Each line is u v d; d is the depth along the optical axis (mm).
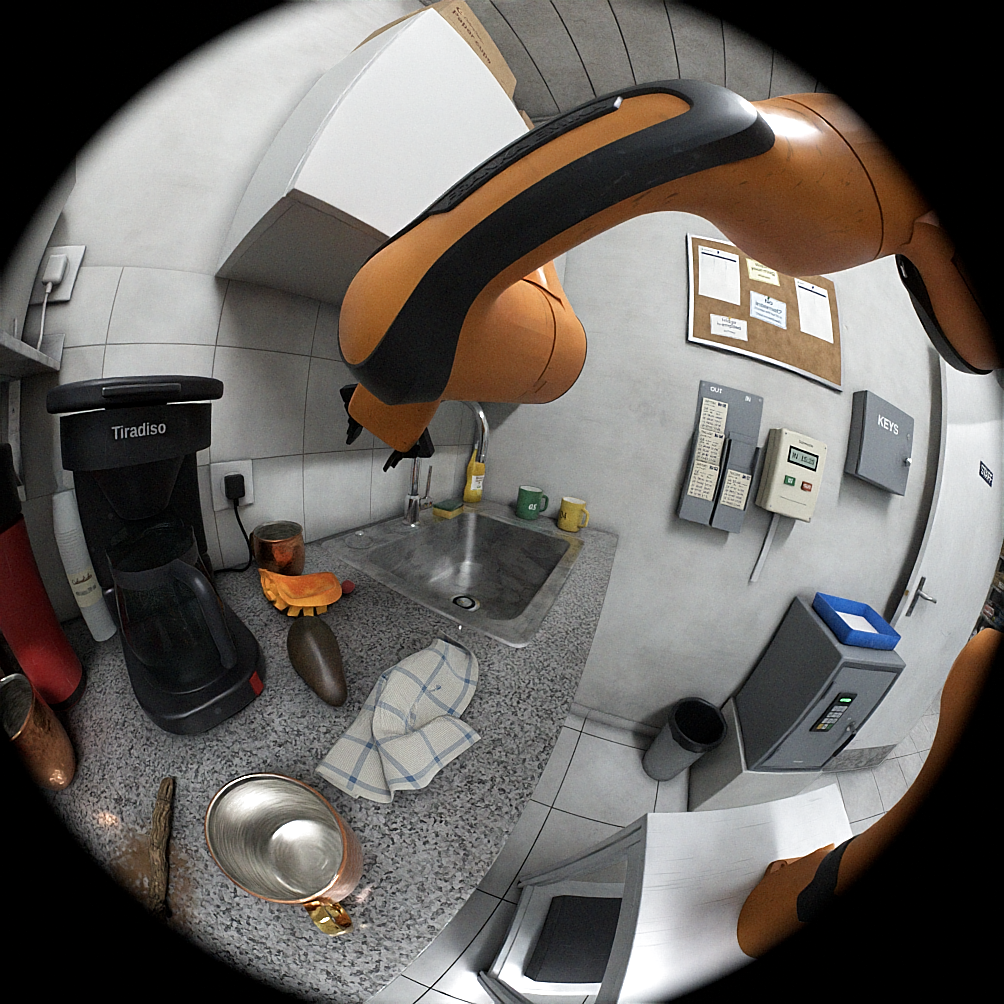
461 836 141
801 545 639
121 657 153
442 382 146
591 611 510
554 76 360
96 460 82
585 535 916
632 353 836
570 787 766
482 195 78
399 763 181
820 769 277
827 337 454
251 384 403
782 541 678
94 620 140
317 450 574
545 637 430
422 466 915
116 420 90
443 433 968
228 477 387
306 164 132
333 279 372
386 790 172
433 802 171
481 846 133
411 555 759
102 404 76
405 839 130
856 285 303
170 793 66
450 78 153
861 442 424
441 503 921
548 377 192
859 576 494
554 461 1028
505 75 224
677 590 885
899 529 367
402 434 353
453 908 73
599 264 808
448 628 425
